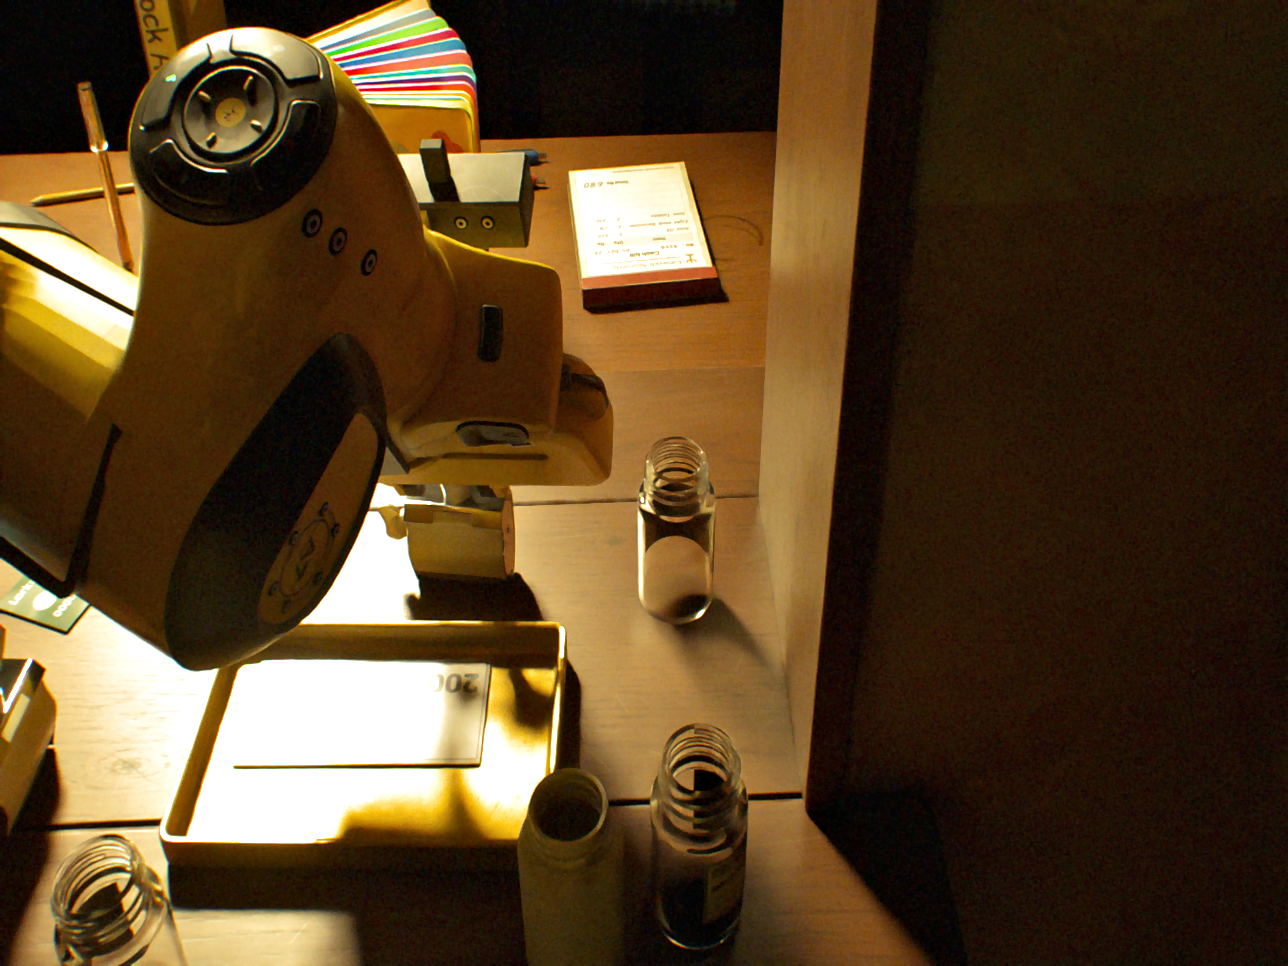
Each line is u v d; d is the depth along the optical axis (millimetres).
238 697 678
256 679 687
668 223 1104
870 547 556
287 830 618
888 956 570
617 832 532
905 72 430
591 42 3028
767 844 613
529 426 530
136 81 3711
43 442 411
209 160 390
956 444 527
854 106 458
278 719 665
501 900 593
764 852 610
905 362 505
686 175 1167
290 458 414
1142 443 530
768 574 746
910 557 558
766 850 611
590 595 735
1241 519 554
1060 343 503
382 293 446
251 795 633
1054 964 720
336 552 458
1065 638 587
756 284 1060
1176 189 470
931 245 478
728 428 845
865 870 602
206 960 574
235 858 601
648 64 3343
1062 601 575
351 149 407
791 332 631
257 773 642
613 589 739
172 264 393
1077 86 447
